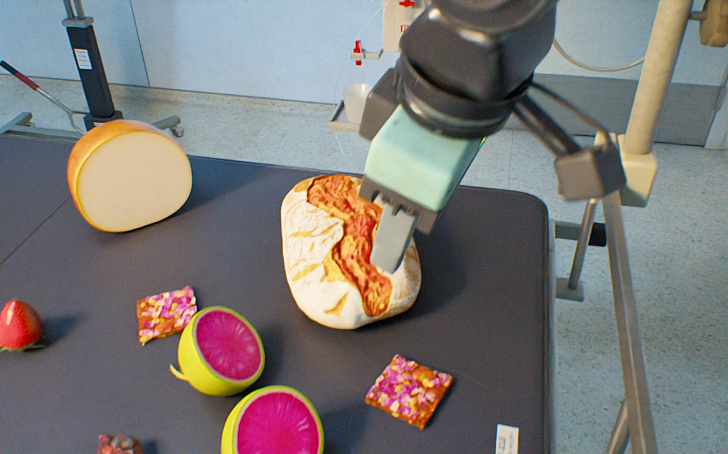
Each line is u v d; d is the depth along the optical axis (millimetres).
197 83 3022
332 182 758
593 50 2516
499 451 544
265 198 853
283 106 2979
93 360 633
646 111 610
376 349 636
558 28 2499
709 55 2427
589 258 2092
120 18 2920
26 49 3139
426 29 303
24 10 3014
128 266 747
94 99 2487
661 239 2163
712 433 1561
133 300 701
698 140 2622
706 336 1811
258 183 884
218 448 551
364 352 633
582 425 1587
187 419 575
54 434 566
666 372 1713
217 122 2908
